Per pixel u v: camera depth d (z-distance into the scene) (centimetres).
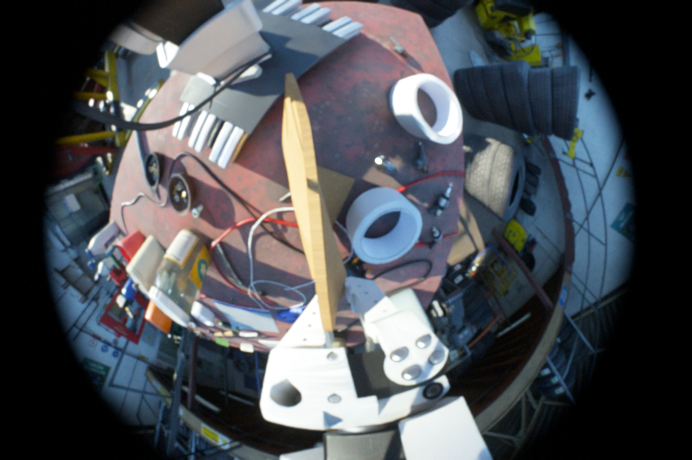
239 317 37.5
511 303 209.4
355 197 22.6
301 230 16.7
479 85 39.5
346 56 10.9
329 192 20.7
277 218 22.1
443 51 41.9
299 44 6.9
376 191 21.0
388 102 15.6
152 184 10.4
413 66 11.6
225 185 17.7
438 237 27.4
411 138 18.8
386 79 13.5
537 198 119.6
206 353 216.9
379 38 8.3
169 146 10.2
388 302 7.5
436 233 27.0
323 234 5.9
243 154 16.3
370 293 8.7
